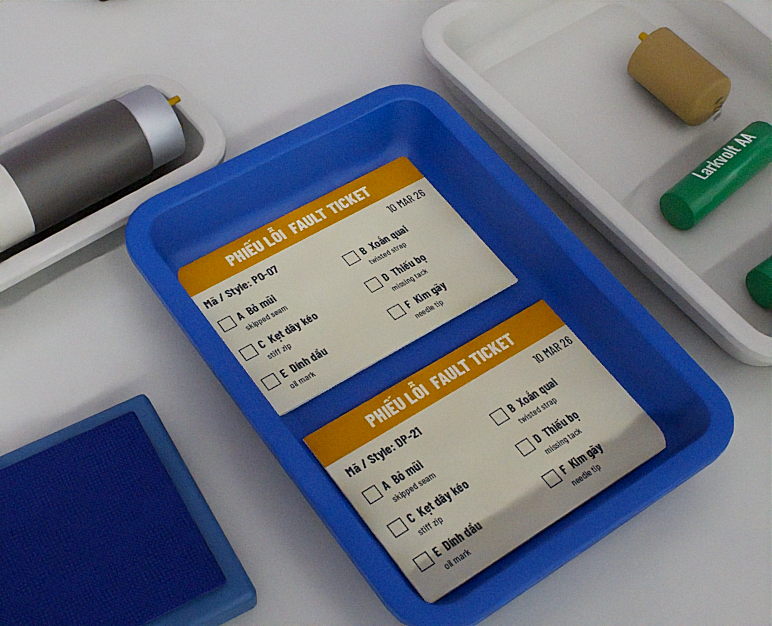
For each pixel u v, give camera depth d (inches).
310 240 16.39
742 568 14.44
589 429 15.10
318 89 18.12
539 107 18.02
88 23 18.60
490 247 16.53
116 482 14.03
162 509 13.89
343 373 15.33
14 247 16.17
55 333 15.64
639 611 14.09
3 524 13.68
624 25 19.05
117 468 14.13
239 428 15.07
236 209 16.29
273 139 16.26
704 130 17.97
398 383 15.30
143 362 15.49
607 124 17.92
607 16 19.14
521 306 16.12
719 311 15.19
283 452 13.83
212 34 18.61
